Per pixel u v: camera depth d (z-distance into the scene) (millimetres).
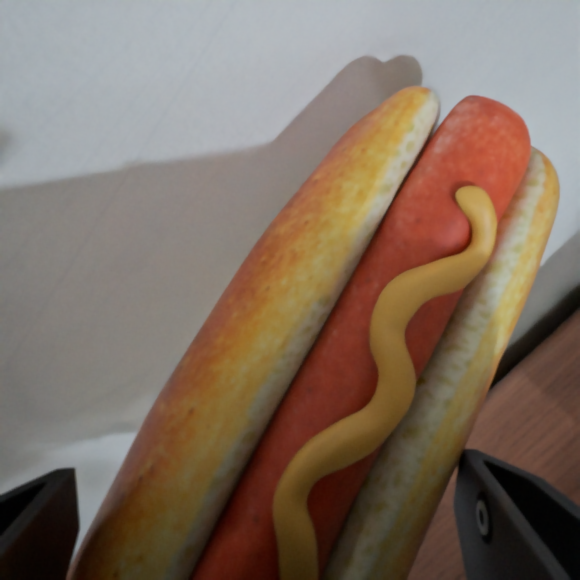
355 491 94
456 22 141
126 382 165
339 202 100
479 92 168
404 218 99
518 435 366
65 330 136
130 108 106
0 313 121
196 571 89
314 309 94
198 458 90
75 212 114
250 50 112
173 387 102
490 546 91
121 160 112
